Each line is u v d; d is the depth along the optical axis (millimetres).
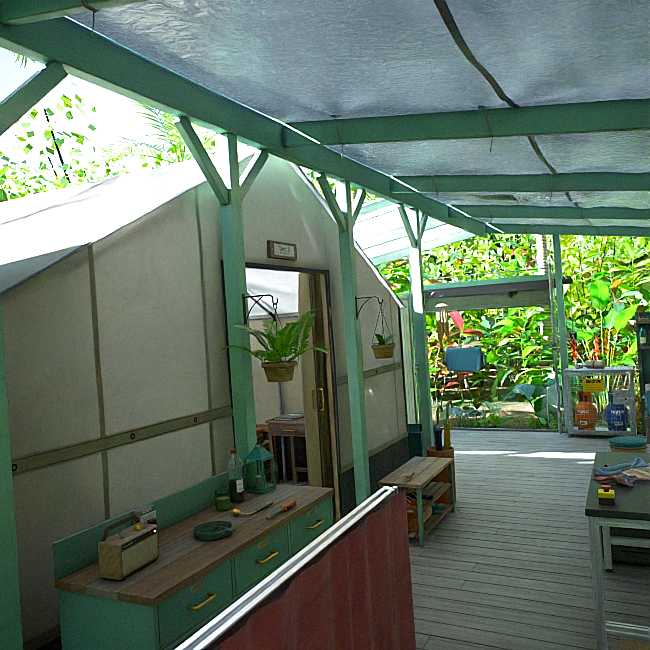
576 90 2767
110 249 2815
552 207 6623
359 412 4697
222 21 2283
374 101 3197
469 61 2392
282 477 6815
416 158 4431
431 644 3218
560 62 2432
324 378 4936
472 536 4720
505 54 2297
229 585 2341
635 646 1740
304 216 4486
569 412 7969
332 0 2059
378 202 6282
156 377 3033
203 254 3409
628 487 3181
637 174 4608
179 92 3003
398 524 1189
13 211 4648
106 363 2760
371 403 5369
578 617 3402
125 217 3048
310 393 4838
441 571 4117
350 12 2130
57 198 4583
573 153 3810
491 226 8782
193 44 2568
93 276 2718
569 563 4117
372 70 2672
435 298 9204
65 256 2548
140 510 2492
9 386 2330
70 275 2611
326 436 4939
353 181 4793
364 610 1008
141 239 3001
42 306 2488
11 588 2074
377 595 1079
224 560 2306
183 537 2530
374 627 1068
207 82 3110
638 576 3862
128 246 2912
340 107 3321
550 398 9556
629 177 4633
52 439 2489
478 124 3300
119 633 2056
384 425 5597
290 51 2522
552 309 8248
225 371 3535
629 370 7659
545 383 10468
